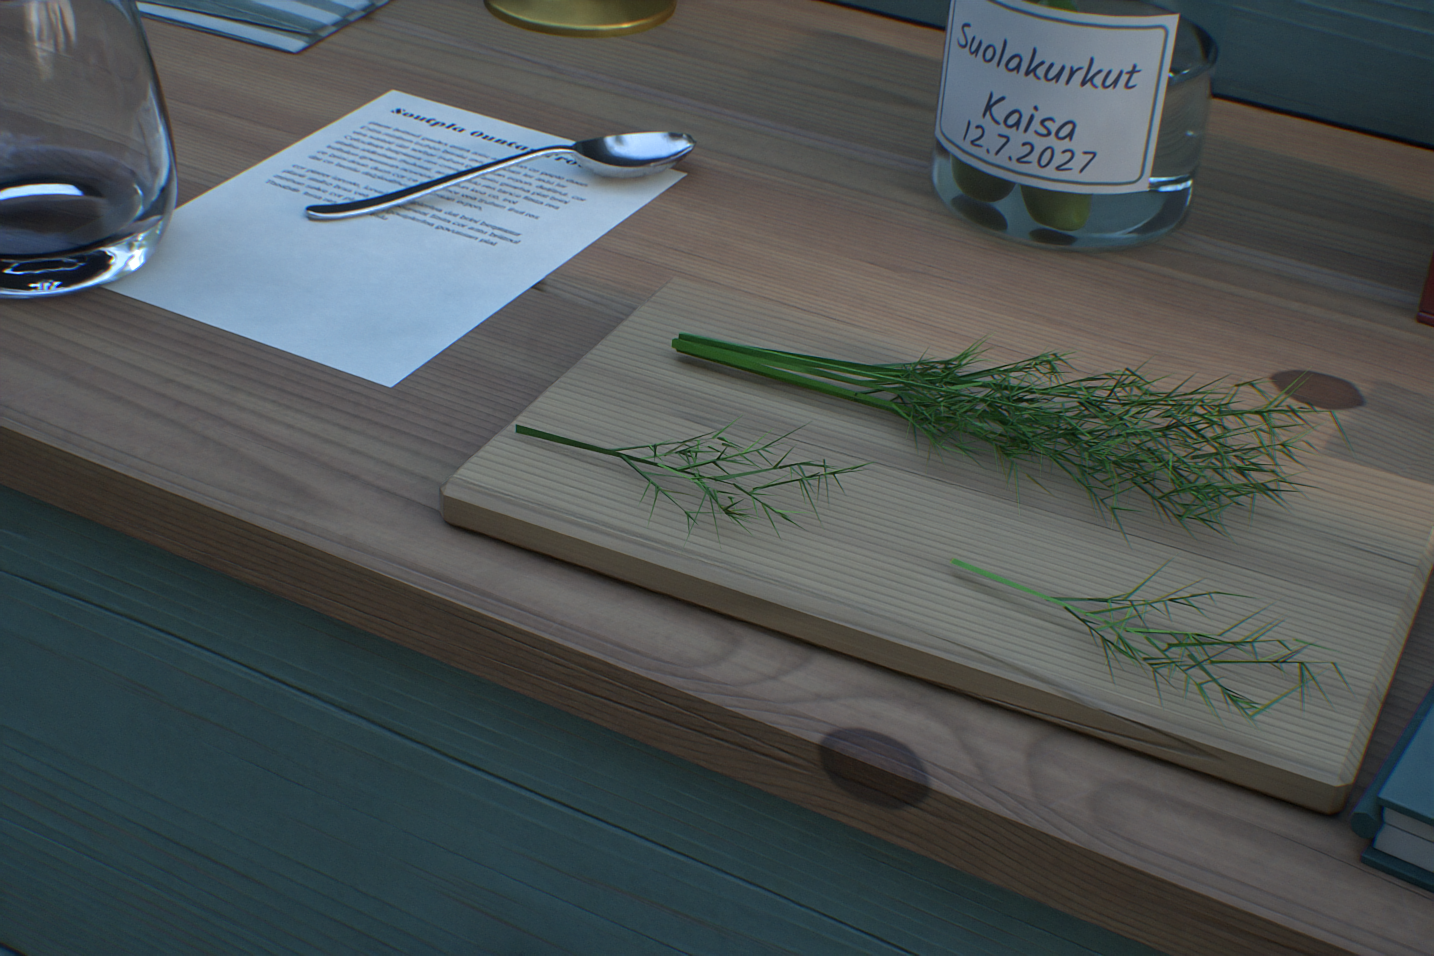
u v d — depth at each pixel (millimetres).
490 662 571
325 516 590
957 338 690
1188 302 718
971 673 531
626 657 548
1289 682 526
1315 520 586
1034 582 556
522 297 698
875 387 616
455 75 845
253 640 634
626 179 774
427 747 617
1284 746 506
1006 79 715
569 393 623
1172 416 593
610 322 688
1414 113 825
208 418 629
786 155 798
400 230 733
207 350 661
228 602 632
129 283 693
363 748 632
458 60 858
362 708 624
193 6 879
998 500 587
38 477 630
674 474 590
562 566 576
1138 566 564
